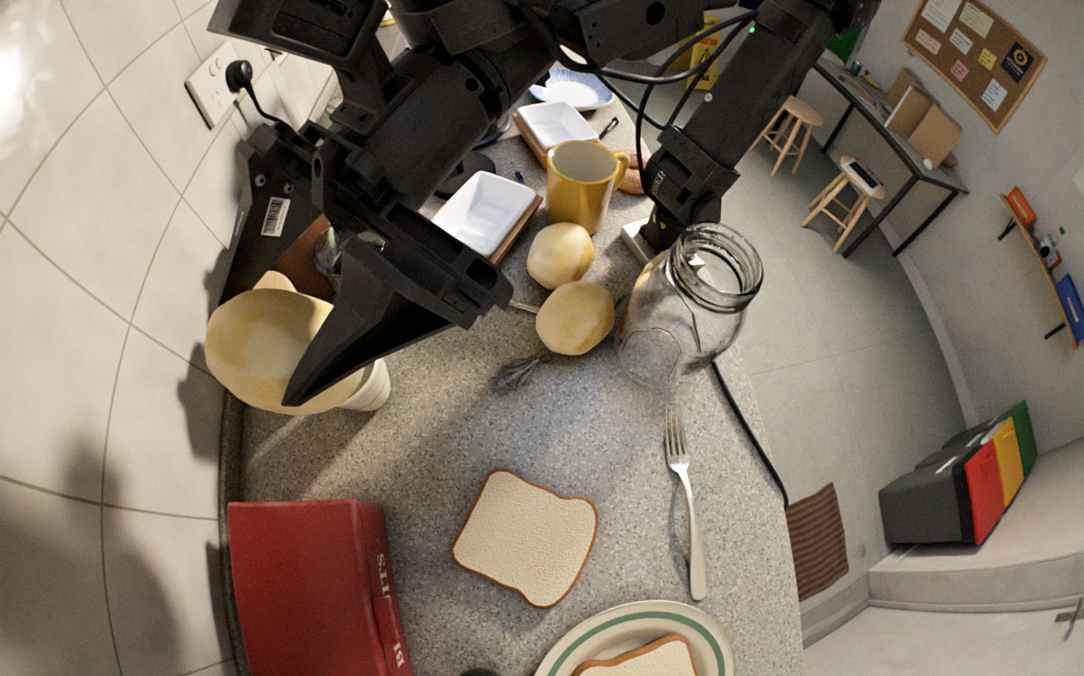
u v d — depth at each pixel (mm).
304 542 237
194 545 225
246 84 320
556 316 354
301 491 321
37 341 100
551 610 285
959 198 1122
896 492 995
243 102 349
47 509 84
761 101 239
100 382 160
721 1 138
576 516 312
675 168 320
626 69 2396
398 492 328
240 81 306
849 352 1401
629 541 313
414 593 287
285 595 215
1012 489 567
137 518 168
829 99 1927
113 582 119
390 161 127
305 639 201
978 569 444
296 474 328
